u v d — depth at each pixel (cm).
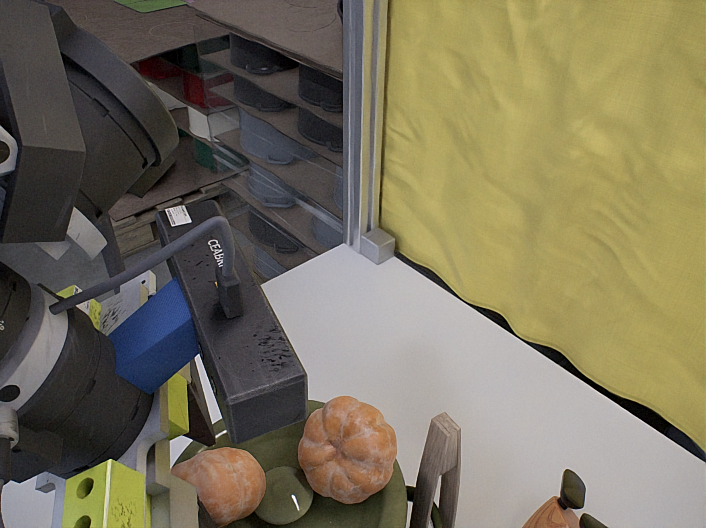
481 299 81.5
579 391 70.7
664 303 60.9
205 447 37.4
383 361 74.1
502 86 64.2
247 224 182.5
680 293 59.4
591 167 60.8
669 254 58.1
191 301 23.2
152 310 24.3
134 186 23.8
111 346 24.0
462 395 70.0
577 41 56.1
